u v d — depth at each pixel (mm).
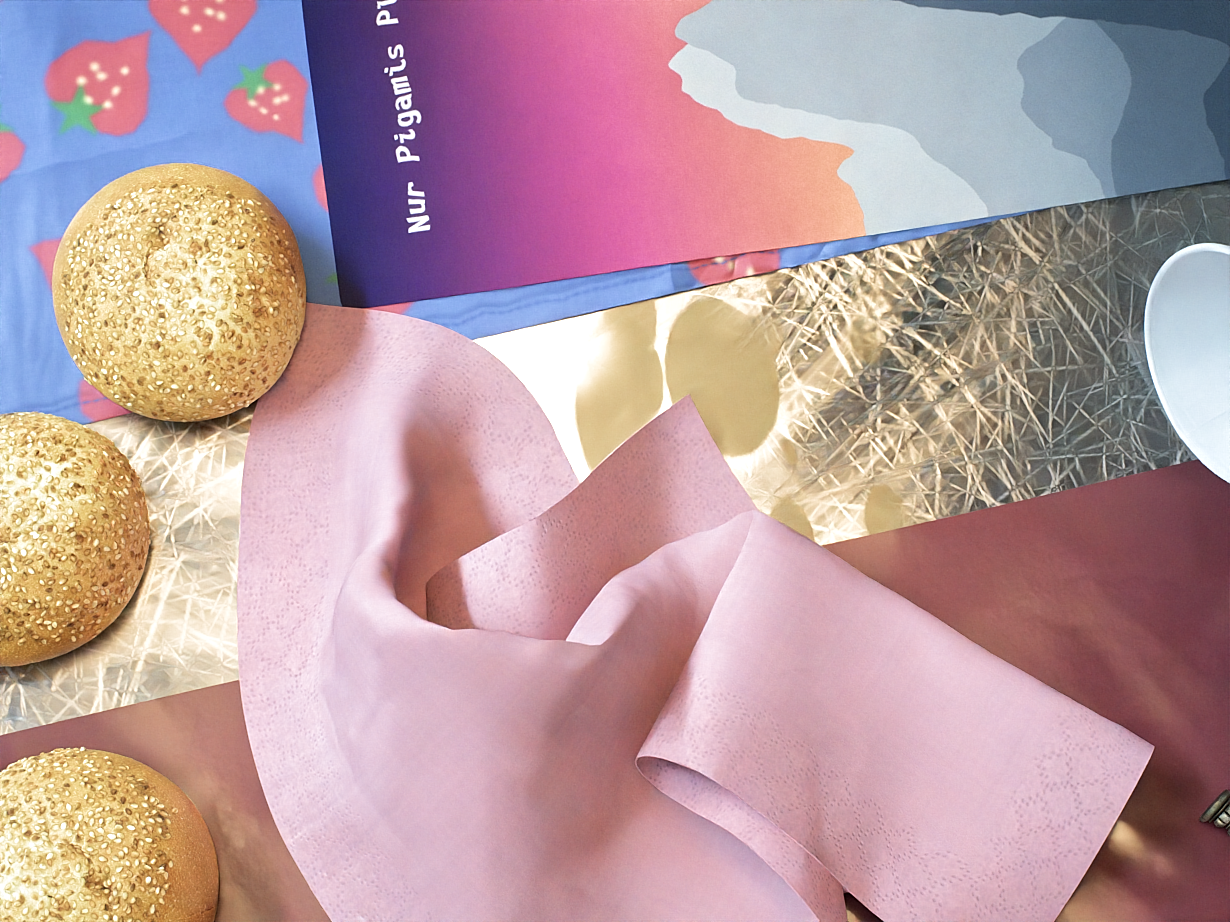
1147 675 905
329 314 930
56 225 939
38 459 886
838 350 930
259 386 908
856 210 939
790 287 935
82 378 927
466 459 918
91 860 855
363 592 851
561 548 883
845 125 946
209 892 870
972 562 913
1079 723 882
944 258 937
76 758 873
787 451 922
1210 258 900
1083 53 952
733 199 940
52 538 879
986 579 912
